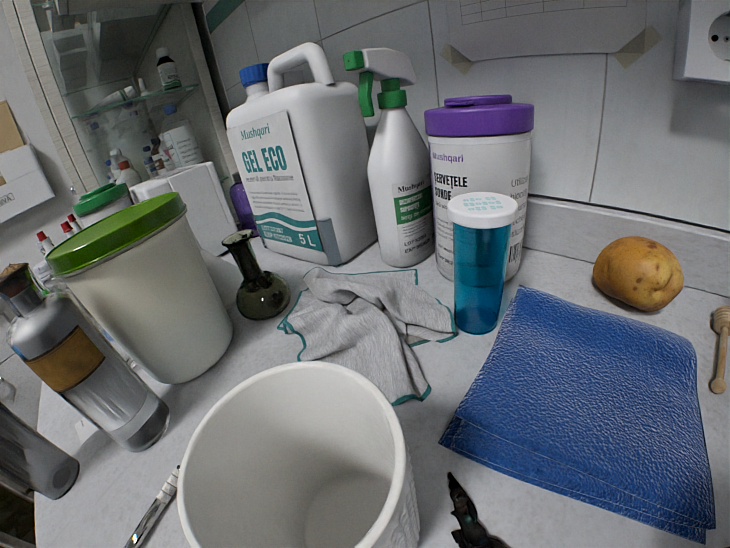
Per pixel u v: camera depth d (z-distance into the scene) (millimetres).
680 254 229
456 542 120
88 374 146
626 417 146
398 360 217
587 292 267
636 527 101
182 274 218
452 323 248
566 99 247
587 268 301
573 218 296
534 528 119
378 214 336
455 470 158
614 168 250
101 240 156
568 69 229
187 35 512
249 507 91
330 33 371
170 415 219
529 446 148
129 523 137
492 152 222
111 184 403
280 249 444
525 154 231
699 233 207
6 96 606
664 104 187
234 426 93
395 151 289
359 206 386
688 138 186
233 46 513
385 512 55
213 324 256
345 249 385
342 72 401
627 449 128
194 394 238
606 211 269
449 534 127
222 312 277
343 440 130
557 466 136
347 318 245
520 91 273
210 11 491
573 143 267
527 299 242
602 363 186
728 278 199
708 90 154
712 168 182
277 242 438
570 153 274
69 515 135
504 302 280
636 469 116
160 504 145
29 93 670
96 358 153
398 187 303
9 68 578
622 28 175
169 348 219
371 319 242
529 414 166
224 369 261
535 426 158
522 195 252
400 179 299
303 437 122
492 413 173
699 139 180
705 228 208
